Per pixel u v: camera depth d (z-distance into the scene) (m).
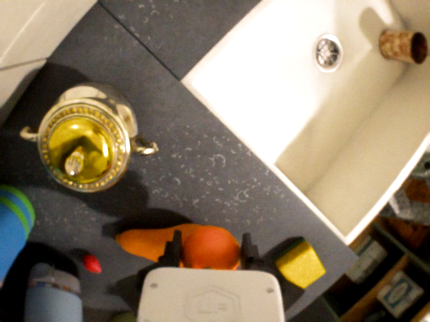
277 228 0.405
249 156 0.361
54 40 0.243
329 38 0.591
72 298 0.285
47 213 0.317
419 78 0.610
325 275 0.473
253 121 0.600
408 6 0.566
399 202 1.044
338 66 0.615
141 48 0.297
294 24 0.565
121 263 0.360
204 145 0.343
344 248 0.463
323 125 0.646
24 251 0.321
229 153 0.353
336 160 0.674
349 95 0.643
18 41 0.158
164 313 0.157
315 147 0.656
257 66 0.571
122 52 0.293
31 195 0.306
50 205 0.315
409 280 1.226
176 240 0.255
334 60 0.617
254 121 0.600
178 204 0.355
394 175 0.512
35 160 0.297
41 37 0.199
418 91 0.590
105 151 0.209
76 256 0.342
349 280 1.779
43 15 0.166
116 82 0.300
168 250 0.251
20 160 0.292
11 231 0.244
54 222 0.322
